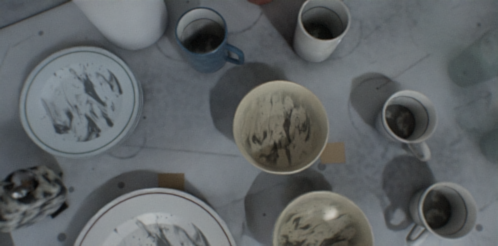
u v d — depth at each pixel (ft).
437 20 2.190
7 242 4.018
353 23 2.181
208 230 1.813
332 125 2.058
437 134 2.054
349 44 2.154
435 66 2.133
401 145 2.040
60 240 1.925
